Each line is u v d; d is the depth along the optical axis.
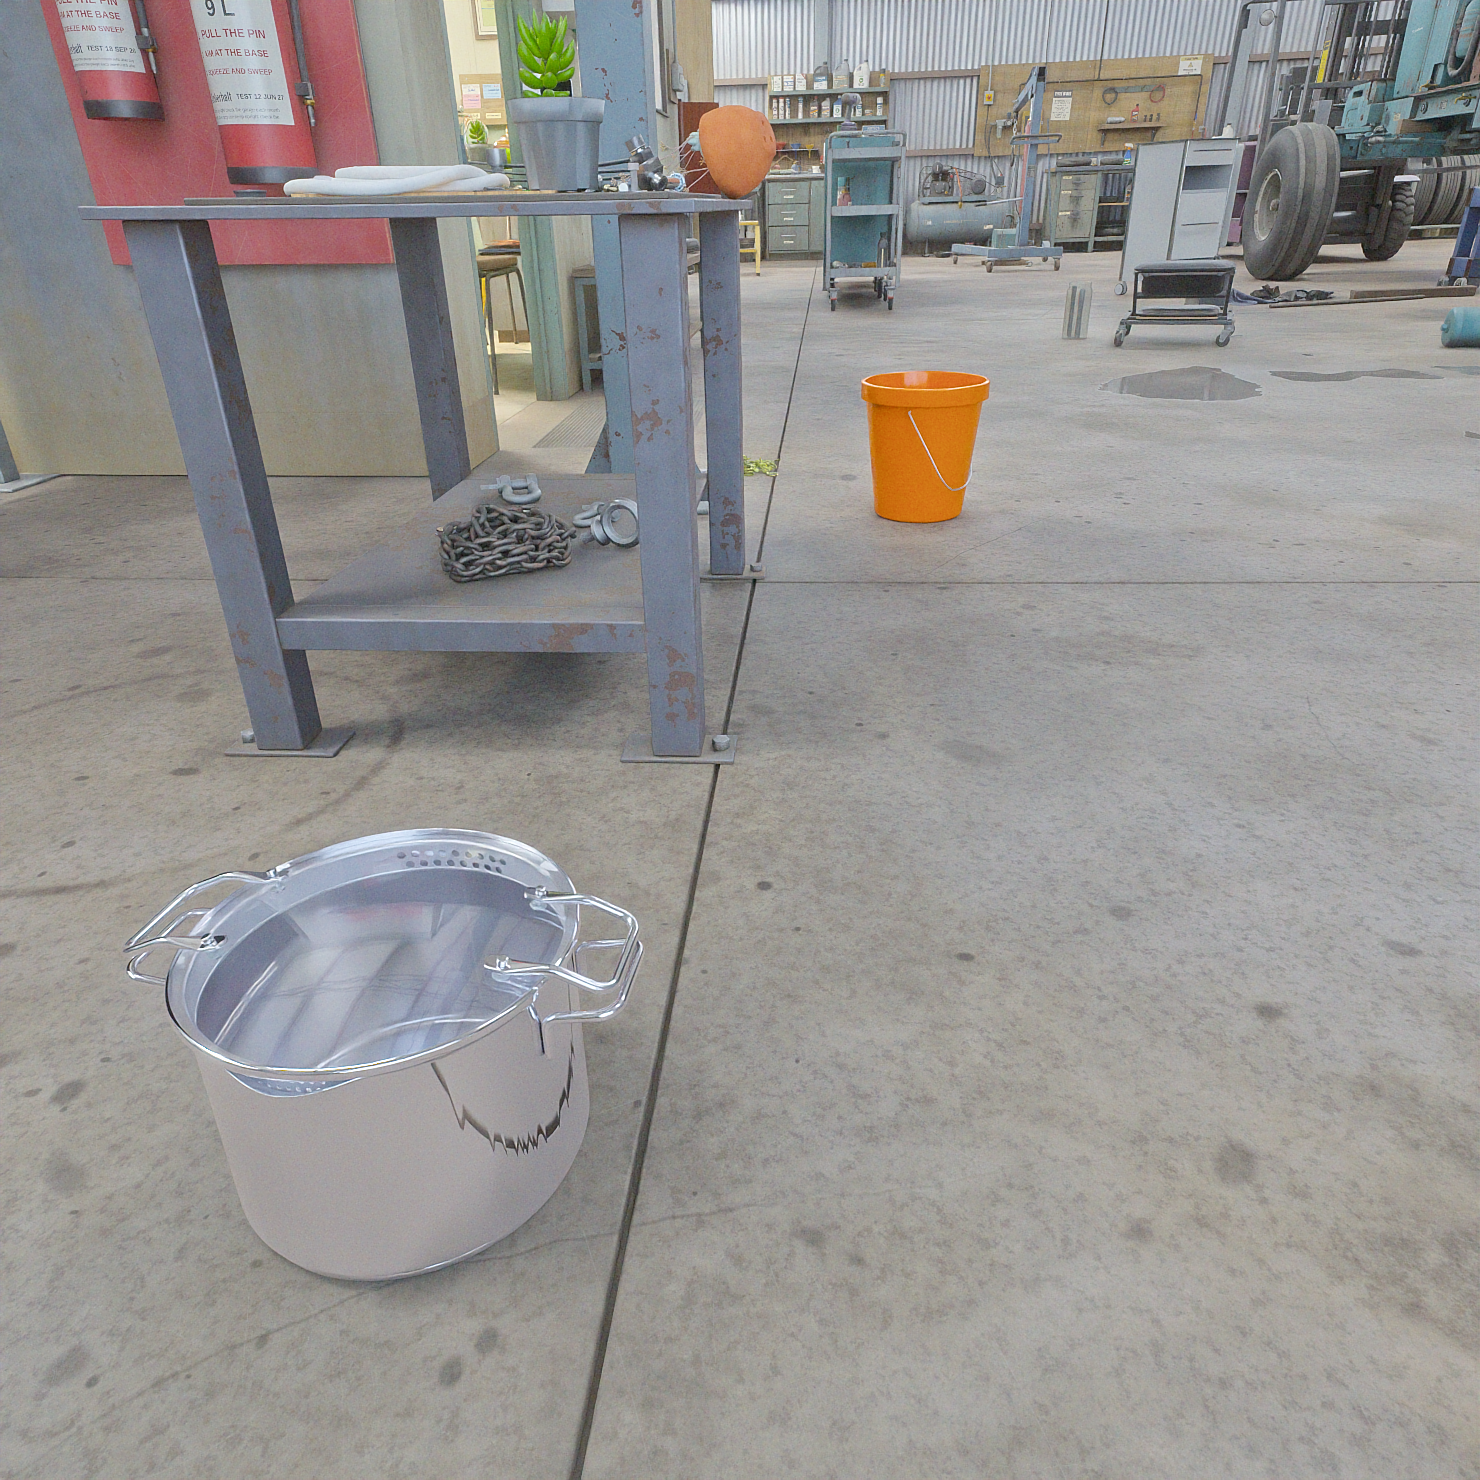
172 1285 0.683
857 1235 0.700
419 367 1.824
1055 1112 0.790
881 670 1.545
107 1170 0.765
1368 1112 0.787
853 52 12.532
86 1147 0.785
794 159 12.940
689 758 1.297
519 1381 0.620
